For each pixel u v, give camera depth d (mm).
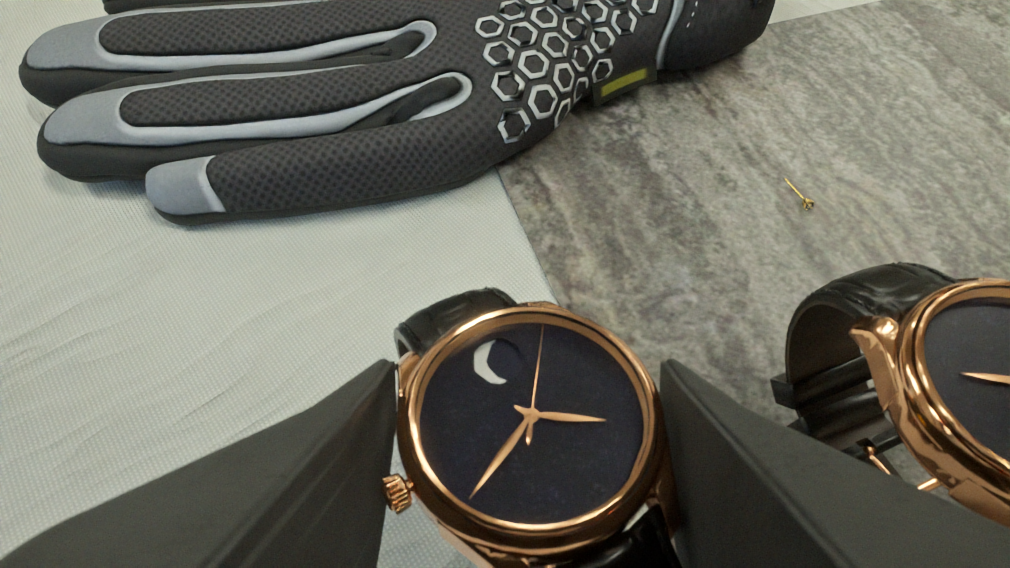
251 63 228
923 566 64
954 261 214
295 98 211
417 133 207
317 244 215
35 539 69
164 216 211
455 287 207
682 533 116
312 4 232
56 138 209
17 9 276
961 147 242
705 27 237
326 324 199
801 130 245
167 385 187
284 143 206
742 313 202
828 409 168
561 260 211
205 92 211
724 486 96
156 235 215
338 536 99
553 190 227
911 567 64
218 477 82
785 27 278
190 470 84
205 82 214
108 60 224
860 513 74
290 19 228
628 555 111
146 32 226
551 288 206
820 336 166
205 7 233
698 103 252
